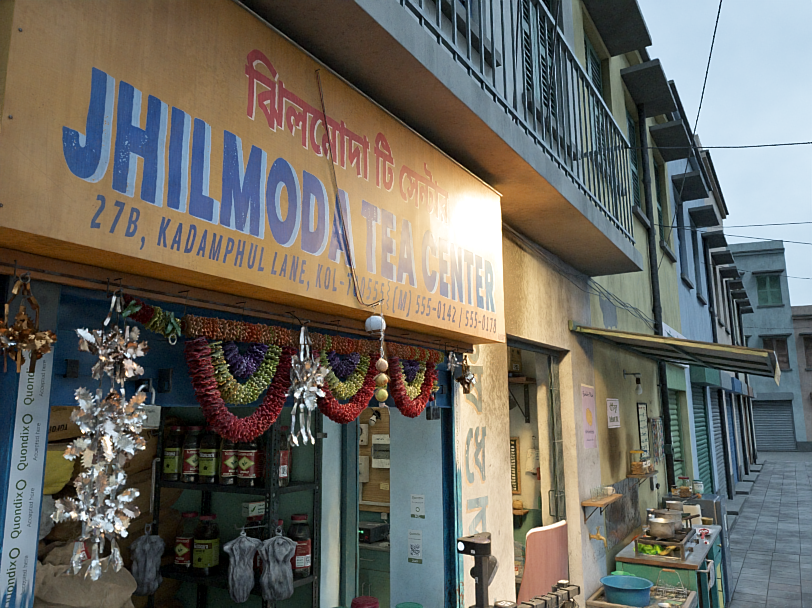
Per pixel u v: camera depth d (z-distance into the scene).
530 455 4.748
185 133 1.338
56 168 1.086
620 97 6.930
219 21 1.457
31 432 1.158
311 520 3.512
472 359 2.980
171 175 1.296
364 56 1.863
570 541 4.179
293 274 1.592
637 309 6.564
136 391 1.348
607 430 5.015
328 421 3.615
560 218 3.446
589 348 4.795
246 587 3.035
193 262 1.322
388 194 2.031
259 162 1.527
